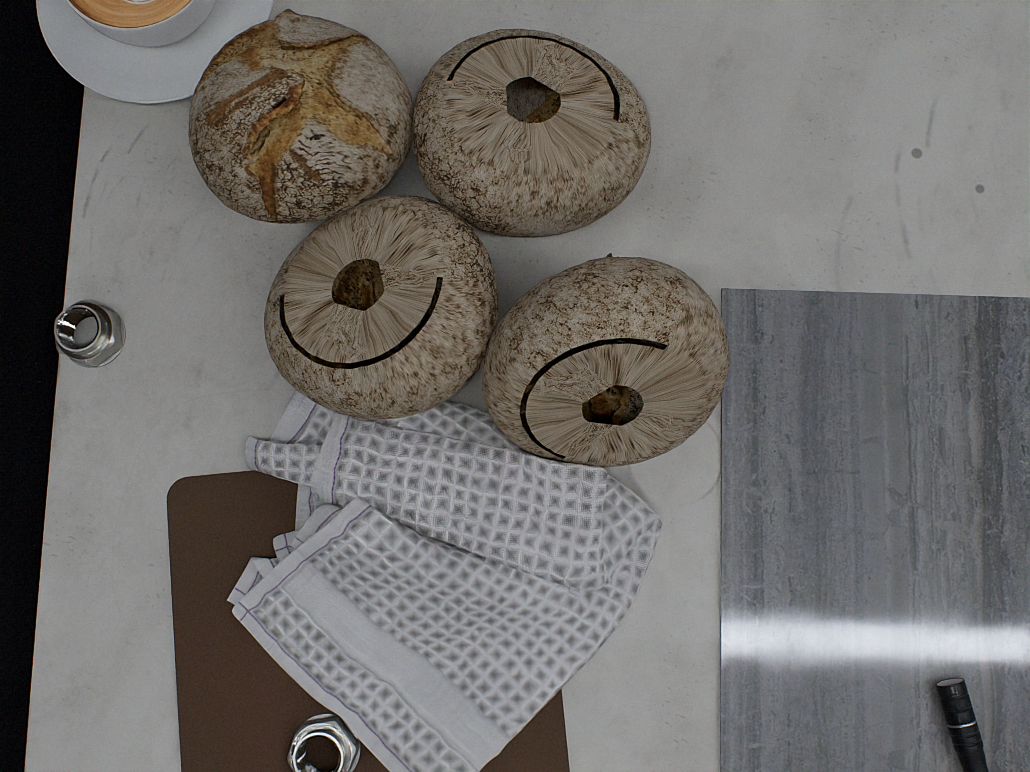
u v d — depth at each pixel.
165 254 0.638
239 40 0.600
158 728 0.598
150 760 0.596
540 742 0.594
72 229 0.641
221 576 0.607
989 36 0.658
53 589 0.610
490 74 0.579
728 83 0.654
